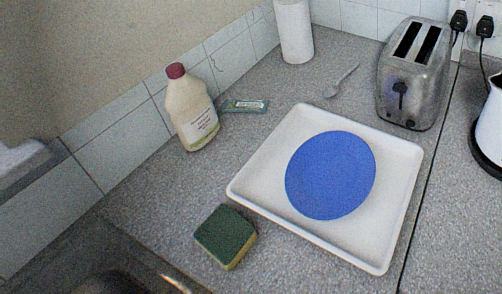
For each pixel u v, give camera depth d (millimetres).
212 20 803
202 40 786
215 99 862
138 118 670
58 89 530
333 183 654
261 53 1010
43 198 540
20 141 498
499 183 671
